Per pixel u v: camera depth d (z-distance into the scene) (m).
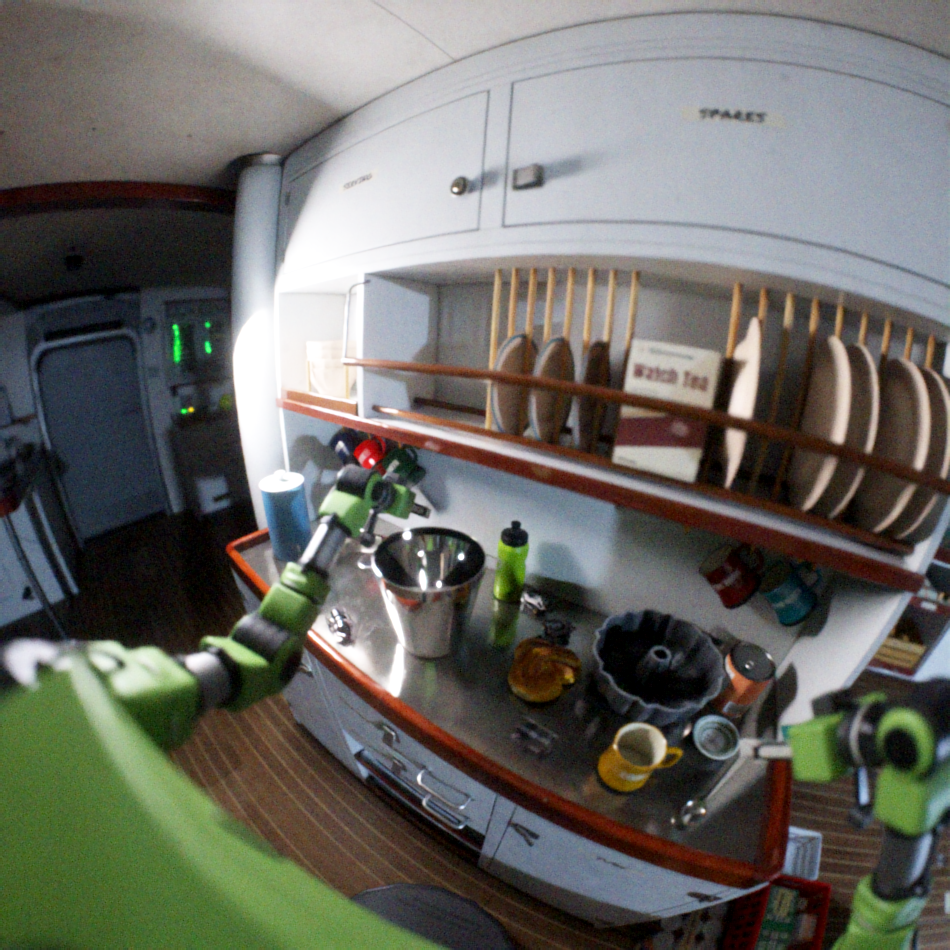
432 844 0.833
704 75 0.232
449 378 0.871
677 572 0.684
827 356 0.332
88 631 1.248
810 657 0.466
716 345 0.534
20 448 1.319
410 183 0.510
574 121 0.345
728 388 0.447
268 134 0.550
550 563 0.858
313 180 0.638
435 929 0.450
